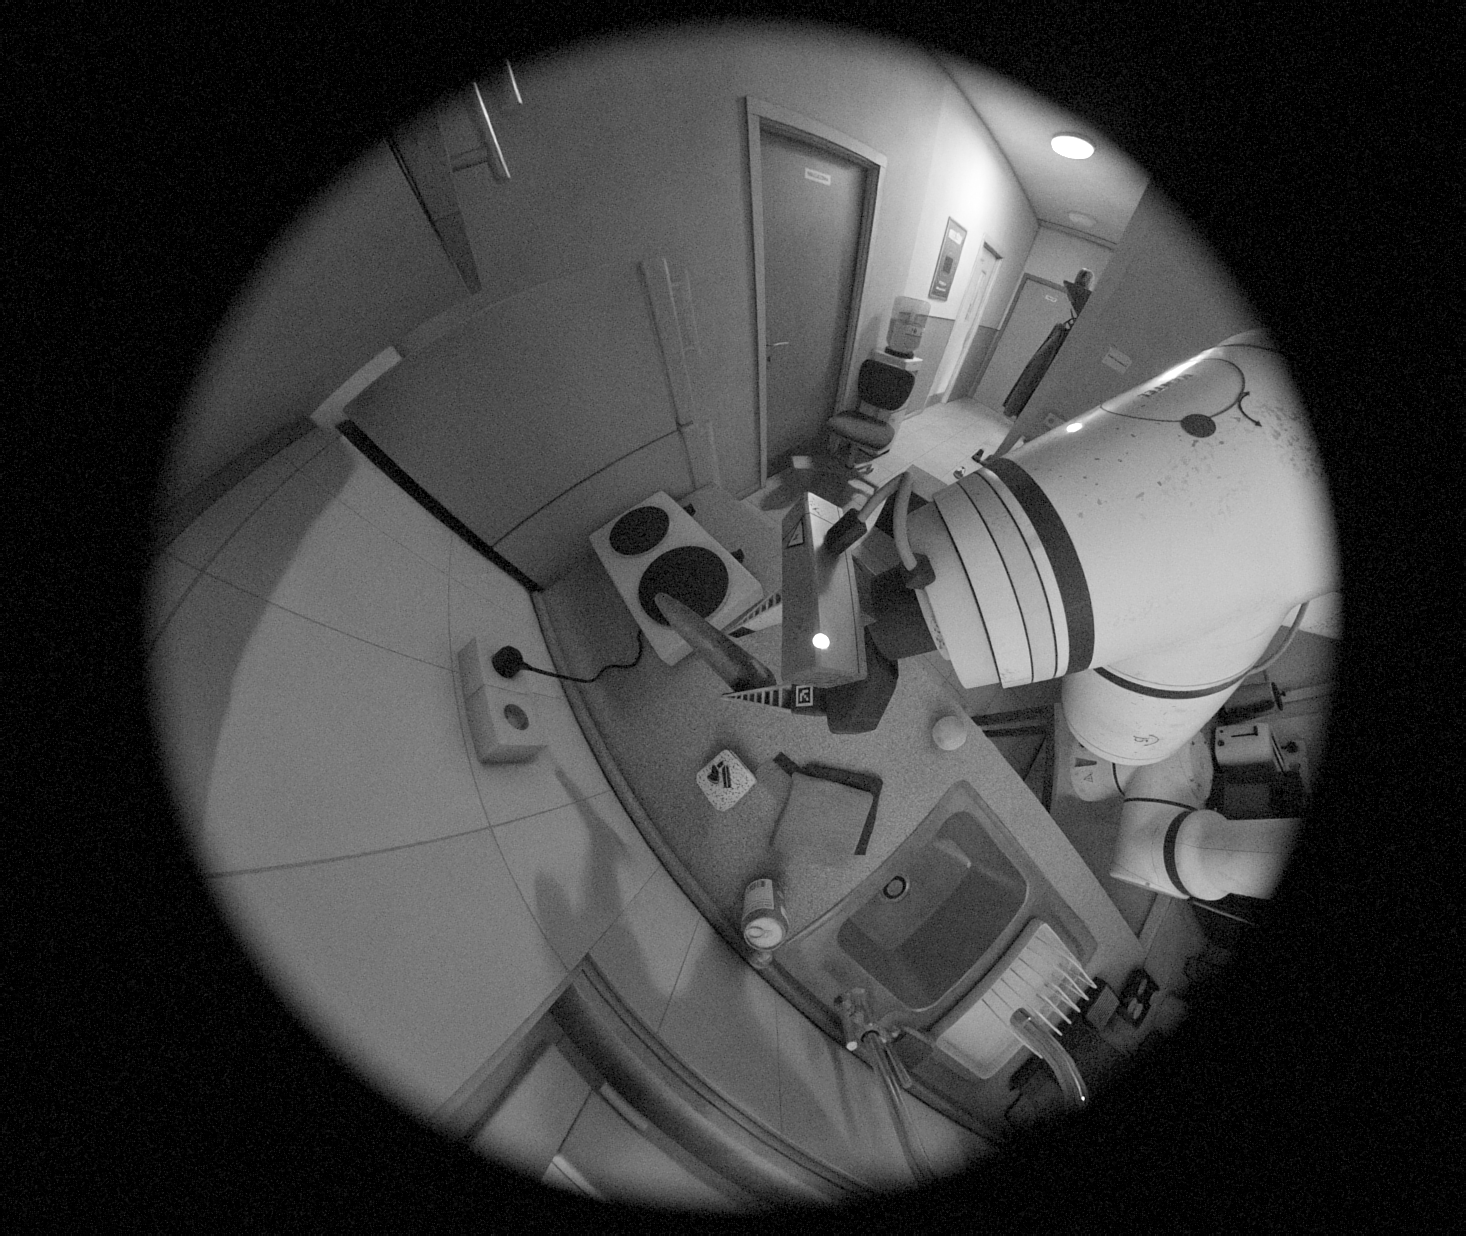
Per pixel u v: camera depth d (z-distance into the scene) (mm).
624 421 465
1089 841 394
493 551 508
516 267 328
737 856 347
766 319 972
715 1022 127
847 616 95
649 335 352
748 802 387
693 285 661
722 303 778
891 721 422
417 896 66
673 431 564
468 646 255
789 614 106
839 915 284
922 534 88
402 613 188
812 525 108
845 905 290
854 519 93
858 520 92
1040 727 641
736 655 239
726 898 314
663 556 513
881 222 601
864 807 340
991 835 300
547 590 605
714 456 730
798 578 106
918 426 2436
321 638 87
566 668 498
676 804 390
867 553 1656
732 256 612
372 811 75
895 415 1729
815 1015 185
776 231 591
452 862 104
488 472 351
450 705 201
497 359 236
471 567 376
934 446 2240
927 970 235
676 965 176
